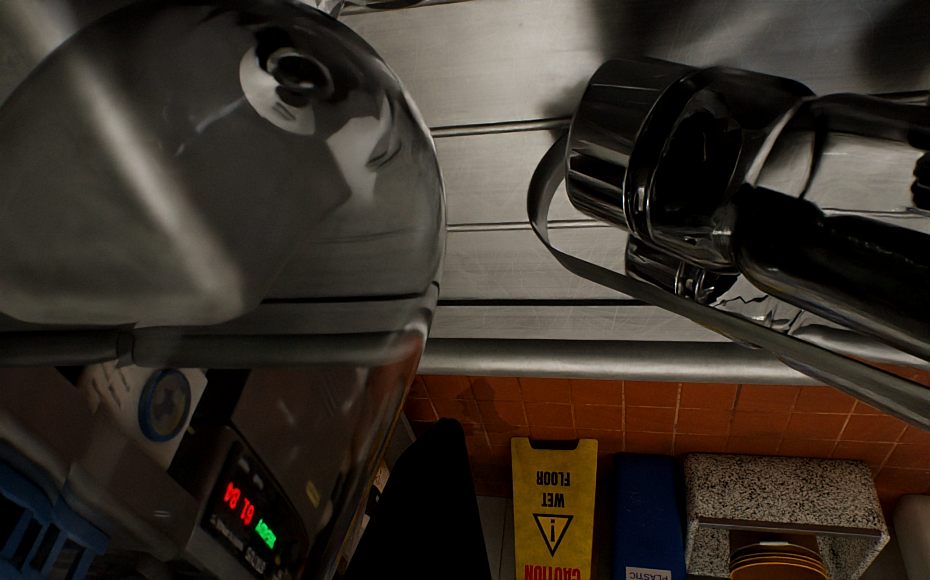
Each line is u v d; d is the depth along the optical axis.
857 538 1.957
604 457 2.335
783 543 2.037
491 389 2.111
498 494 2.723
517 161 0.303
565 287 0.364
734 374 0.375
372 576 0.084
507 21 0.253
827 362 0.200
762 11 0.235
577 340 0.392
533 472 2.249
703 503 2.085
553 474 2.227
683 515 2.230
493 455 2.468
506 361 0.404
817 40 0.240
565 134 0.276
